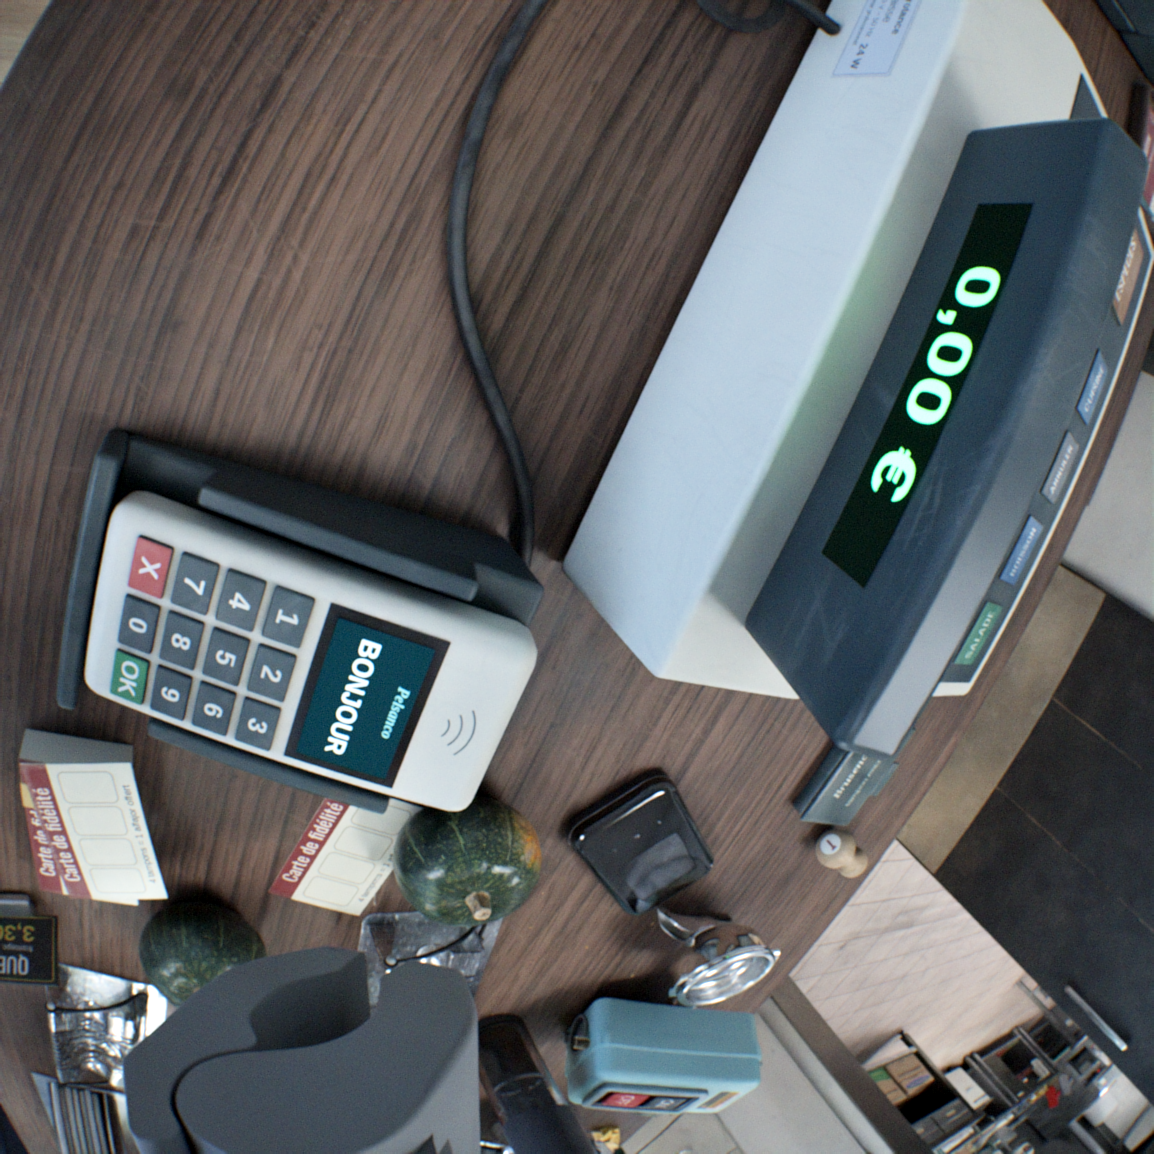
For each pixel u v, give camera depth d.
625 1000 0.506
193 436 0.259
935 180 0.229
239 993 0.158
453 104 0.242
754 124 0.289
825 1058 2.218
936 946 3.280
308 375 0.269
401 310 0.272
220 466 0.258
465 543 0.300
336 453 0.286
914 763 0.551
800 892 0.568
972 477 0.188
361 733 0.269
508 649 0.271
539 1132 0.401
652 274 0.305
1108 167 0.157
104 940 0.333
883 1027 3.640
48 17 0.151
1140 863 1.518
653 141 0.277
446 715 0.274
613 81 0.259
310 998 0.179
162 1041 0.127
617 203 0.285
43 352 0.218
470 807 0.358
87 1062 0.339
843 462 0.251
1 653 0.254
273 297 0.250
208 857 0.339
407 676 0.265
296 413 0.273
